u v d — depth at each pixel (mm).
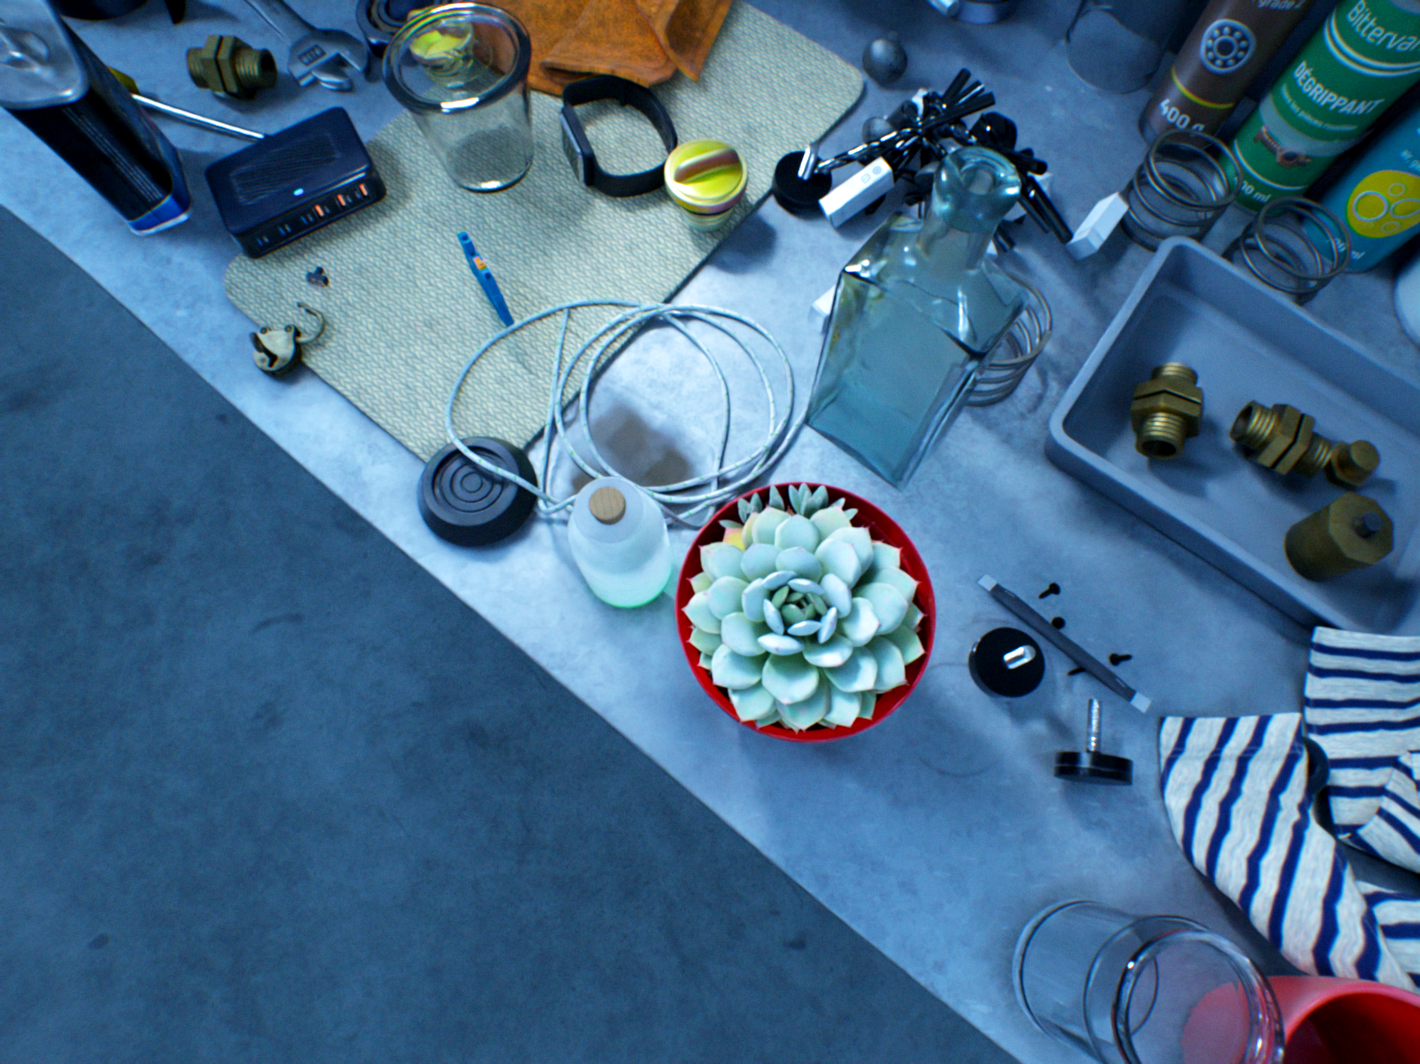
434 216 571
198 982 1184
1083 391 535
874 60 599
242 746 1288
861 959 1216
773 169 587
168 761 1278
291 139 551
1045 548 513
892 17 640
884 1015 1193
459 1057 1165
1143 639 497
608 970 1205
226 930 1207
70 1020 1170
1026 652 450
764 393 541
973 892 454
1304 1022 429
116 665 1320
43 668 1316
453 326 546
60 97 472
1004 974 442
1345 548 464
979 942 446
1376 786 461
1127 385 544
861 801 467
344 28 630
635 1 591
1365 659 456
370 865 1241
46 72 480
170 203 558
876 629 375
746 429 533
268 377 538
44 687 1307
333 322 545
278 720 1301
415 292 553
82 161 506
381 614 1354
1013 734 479
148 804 1257
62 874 1225
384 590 1366
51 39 487
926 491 523
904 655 385
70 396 1462
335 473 519
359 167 545
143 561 1373
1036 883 456
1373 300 572
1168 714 484
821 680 379
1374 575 508
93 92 484
